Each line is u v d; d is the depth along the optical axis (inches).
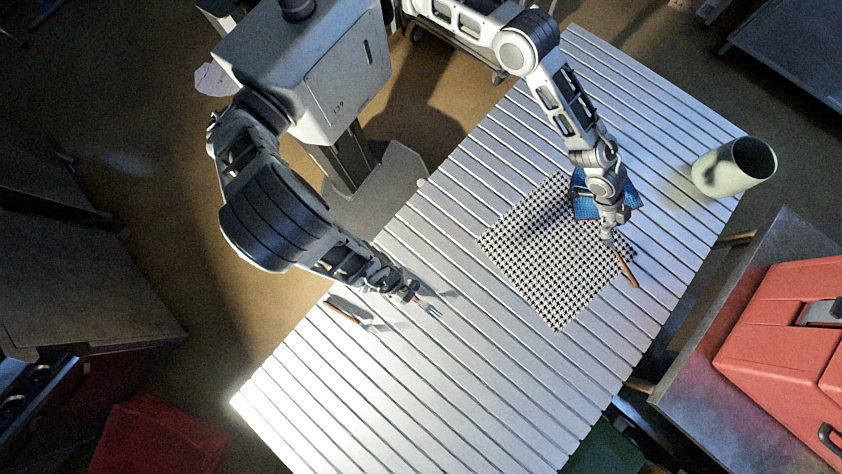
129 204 76.70
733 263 35.91
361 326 34.21
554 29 20.51
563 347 32.61
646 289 33.28
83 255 57.02
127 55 89.13
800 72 63.35
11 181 53.17
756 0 68.96
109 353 47.32
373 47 26.37
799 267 26.35
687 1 75.76
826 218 63.57
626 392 52.24
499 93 76.19
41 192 57.79
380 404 32.61
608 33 78.52
